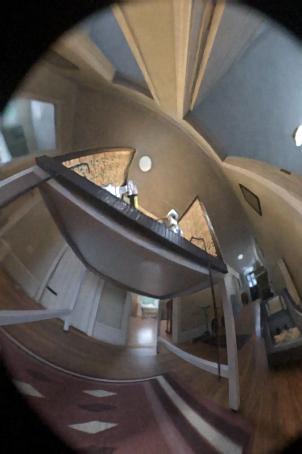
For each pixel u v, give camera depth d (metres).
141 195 1.767
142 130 0.829
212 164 1.284
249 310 1.814
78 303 0.346
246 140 0.766
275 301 0.340
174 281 0.519
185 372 0.265
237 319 1.504
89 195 0.117
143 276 0.486
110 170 0.532
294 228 0.204
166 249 0.261
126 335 0.598
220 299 2.212
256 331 0.478
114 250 0.305
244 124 0.559
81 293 0.430
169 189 1.715
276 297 0.349
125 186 0.431
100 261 0.418
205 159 1.251
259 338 0.322
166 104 0.394
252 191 0.692
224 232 2.545
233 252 3.364
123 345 0.459
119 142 0.868
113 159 0.484
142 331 1.215
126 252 0.309
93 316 0.415
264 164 0.321
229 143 0.932
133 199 0.592
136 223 0.189
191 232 1.062
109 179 0.609
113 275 0.592
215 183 1.569
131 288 0.845
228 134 0.814
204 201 1.890
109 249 0.303
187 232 1.169
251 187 0.658
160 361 0.394
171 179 1.566
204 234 0.823
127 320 0.701
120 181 0.877
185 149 1.151
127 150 0.569
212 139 0.723
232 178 1.078
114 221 0.181
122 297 0.830
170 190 1.732
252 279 4.339
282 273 0.428
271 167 0.257
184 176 1.523
